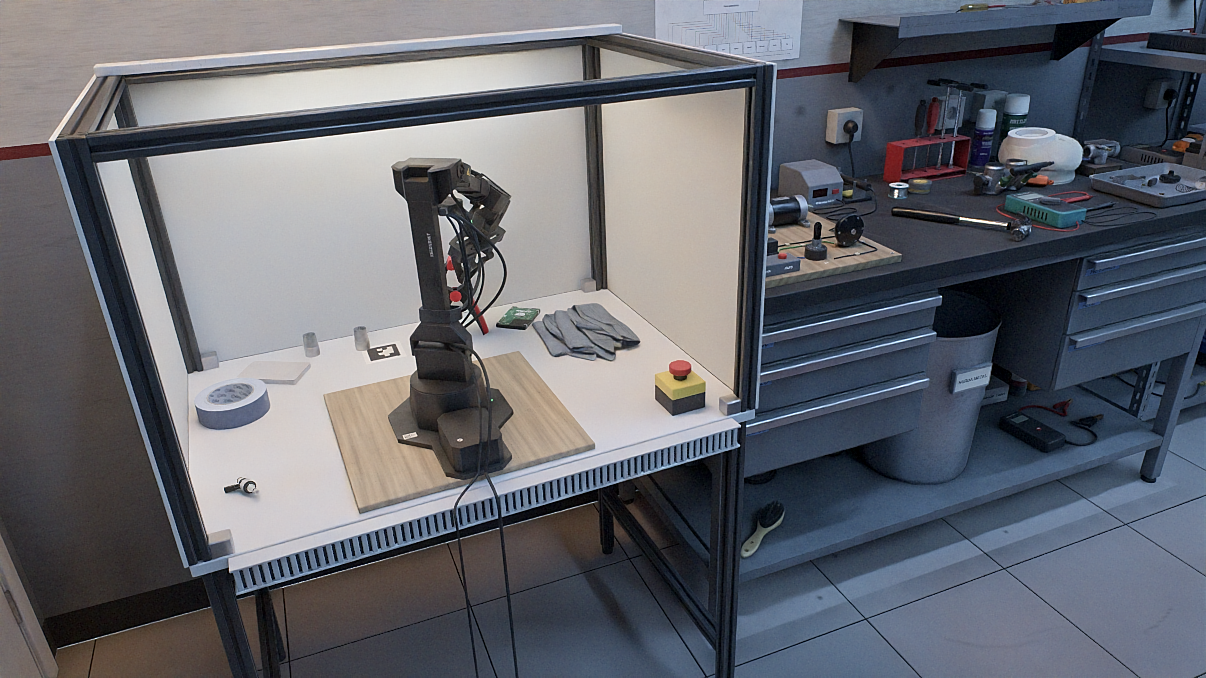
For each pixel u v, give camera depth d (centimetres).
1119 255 206.4
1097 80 267.8
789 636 206.5
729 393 155.9
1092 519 242.8
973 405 222.4
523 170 185.7
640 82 117.0
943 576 223.7
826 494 229.4
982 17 212.0
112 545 205.2
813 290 172.2
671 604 217.5
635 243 183.0
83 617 209.7
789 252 186.0
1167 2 266.0
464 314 192.2
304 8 175.3
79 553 202.9
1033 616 209.9
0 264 172.7
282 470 137.8
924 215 207.4
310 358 174.4
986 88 227.8
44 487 193.6
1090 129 275.1
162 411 107.3
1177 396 243.7
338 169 169.3
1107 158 255.8
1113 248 207.9
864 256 182.4
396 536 126.1
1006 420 253.6
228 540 118.1
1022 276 222.7
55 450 191.3
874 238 197.8
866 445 239.0
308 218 170.6
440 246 134.6
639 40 156.3
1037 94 260.6
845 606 215.0
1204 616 208.2
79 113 105.4
